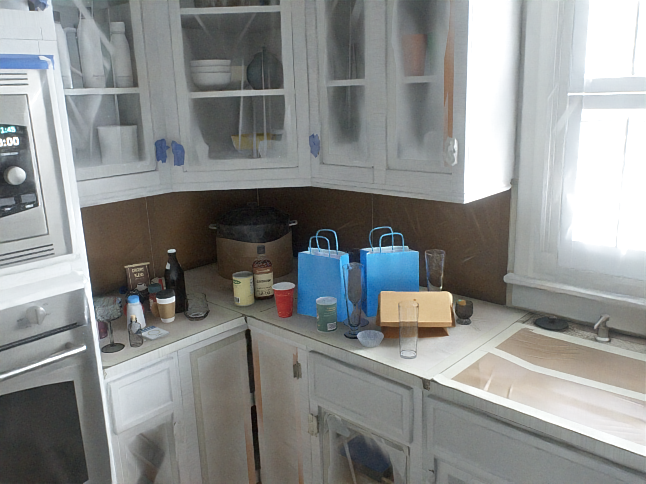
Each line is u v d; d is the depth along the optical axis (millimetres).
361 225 2450
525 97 1857
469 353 1710
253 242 2399
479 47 1668
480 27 1656
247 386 2180
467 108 1670
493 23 1707
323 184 2101
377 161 1922
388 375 1655
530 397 1455
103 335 1873
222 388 2091
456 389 1509
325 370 1851
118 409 1753
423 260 2264
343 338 1841
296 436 2077
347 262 1990
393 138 1874
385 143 1887
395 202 2299
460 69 1654
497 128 1819
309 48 2023
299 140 2099
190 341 1903
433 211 2182
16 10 1371
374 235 2412
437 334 1830
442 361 1662
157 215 2472
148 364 1834
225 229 2422
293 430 2081
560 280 1899
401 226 2307
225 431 2131
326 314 1868
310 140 2071
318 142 2068
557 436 1336
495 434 1466
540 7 1775
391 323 1771
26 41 1398
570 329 1851
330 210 2554
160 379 1850
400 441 1719
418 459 1684
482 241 2075
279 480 2205
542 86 1812
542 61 1796
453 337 1819
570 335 1807
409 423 1653
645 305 1710
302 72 2042
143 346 1835
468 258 2129
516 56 1843
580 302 1874
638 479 1238
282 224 2453
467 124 1683
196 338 1920
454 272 2182
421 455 1674
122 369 1734
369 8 1834
